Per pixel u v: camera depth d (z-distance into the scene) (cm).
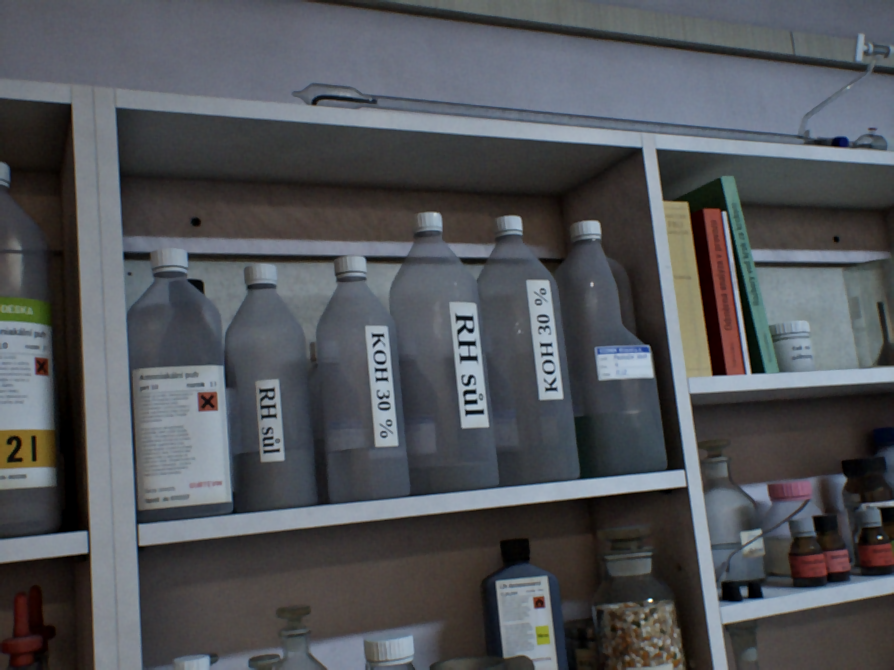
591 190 119.4
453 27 126.4
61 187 98.9
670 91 139.8
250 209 108.3
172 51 110.0
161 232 103.7
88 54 106.0
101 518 79.0
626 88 136.6
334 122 94.4
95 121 84.9
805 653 131.1
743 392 112.9
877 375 118.6
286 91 114.9
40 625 85.7
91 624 78.7
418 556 110.9
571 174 117.2
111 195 84.2
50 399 82.5
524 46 130.5
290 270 110.5
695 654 103.4
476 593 113.0
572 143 106.3
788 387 112.4
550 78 131.4
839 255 145.1
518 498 95.2
